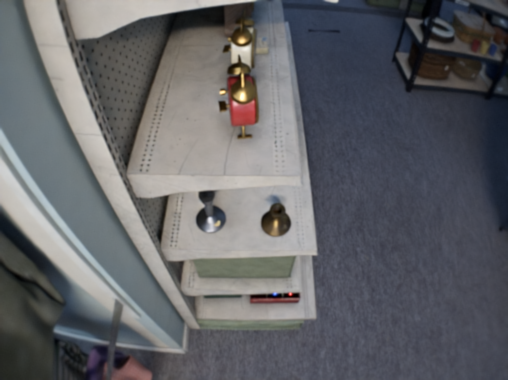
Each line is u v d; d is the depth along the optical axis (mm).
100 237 663
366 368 1430
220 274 1156
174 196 1011
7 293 457
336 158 2287
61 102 480
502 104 2764
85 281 740
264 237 933
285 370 1443
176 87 819
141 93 778
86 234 599
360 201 2072
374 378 1390
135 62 724
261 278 1186
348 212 2021
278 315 1475
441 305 1620
